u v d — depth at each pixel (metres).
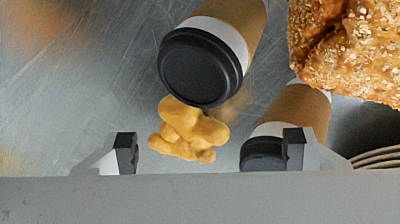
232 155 0.543
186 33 0.304
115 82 0.543
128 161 0.228
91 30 0.285
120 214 0.171
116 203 0.176
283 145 0.236
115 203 0.176
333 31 0.304
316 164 0.215
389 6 0.246
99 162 0.215
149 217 0.169
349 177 0.182
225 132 0.463
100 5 0.264
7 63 0.190
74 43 0.268
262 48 0.412
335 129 0.442
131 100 0.554
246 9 0.336
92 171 0.206
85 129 0.651
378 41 0.266
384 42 0.264
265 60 0.420
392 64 0.269
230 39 0.309
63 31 0.236
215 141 0.465
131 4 0.346
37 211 0.174
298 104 0.374
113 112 0.589
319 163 0.213
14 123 0.266
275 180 0.183
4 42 0.172
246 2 0.341
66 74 0.304
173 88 0.336
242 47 0.317
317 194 0.175
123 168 0.230
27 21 0.179
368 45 0.271
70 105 0.399
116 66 0.502
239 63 0.308
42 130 0.359
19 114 0.262
